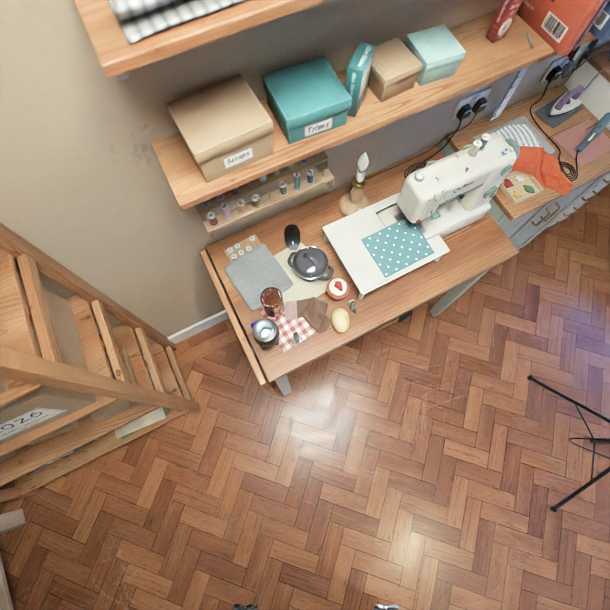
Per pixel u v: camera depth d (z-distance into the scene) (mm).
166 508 1687
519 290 2049
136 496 1704
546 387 1782
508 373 1895
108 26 501
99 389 933
